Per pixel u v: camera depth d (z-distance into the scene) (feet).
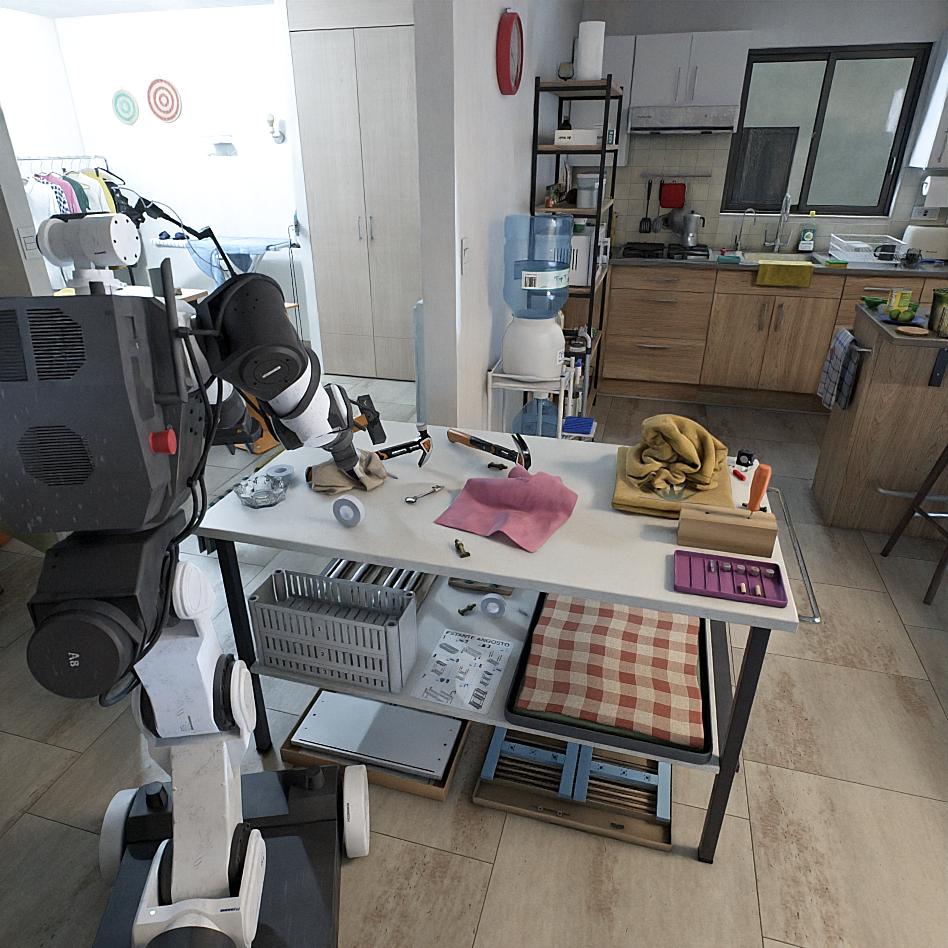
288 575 5.853
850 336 9.062
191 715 3.930
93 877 5.150
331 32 13.070
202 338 2.977
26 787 5.876
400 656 5.355
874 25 12.302
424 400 11.243
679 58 12.414
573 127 13.382
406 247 14.503
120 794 5.088
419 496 5.375
